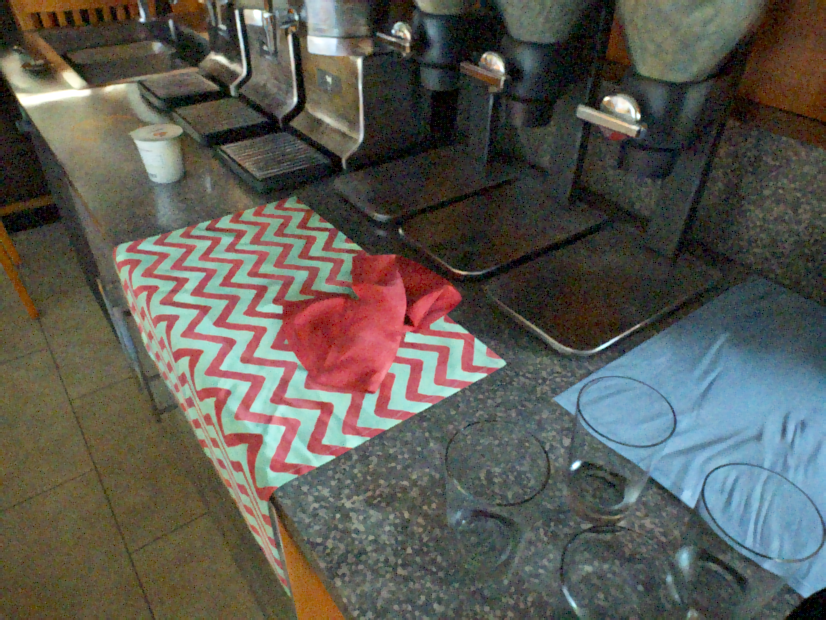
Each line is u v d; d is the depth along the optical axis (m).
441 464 0.484
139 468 1.562
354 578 0.406
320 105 0.970
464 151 0.963
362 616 0.386
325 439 0.502
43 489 1.506
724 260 0.741
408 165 0.915
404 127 0.938
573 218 0.789
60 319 2.053
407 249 0.749
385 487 0.466
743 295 0.680
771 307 0.663
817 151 0.624
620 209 0.846
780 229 0.683
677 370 0.577
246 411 0.522
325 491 0.462
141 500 1.485
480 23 0.776
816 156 0.627
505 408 0.535
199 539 1.403
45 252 2.393
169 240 0.755
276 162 0.896
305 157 0.918
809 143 0.630
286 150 0.933
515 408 0.535
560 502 0.457
